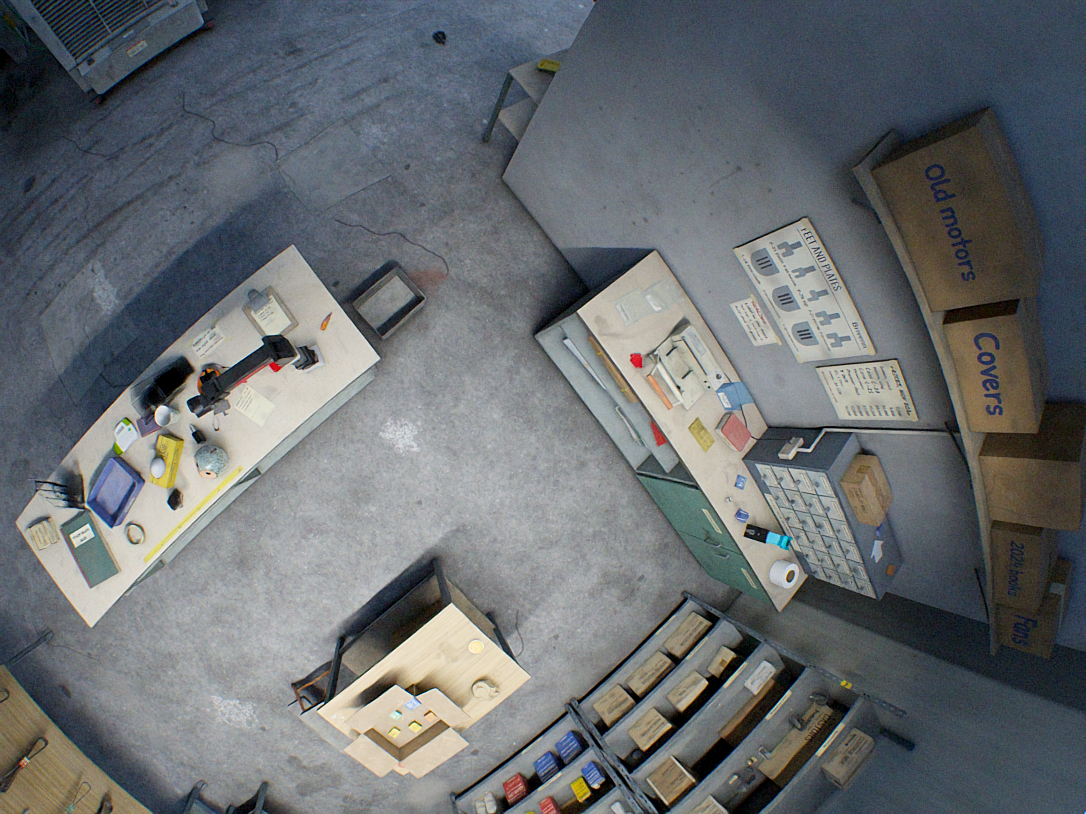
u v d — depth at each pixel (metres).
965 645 1.639
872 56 0.769
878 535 1.844
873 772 1.496
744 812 1.796
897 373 1.394
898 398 1.453
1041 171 0.575
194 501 1.507
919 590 1.944
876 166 0.811
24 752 1.097
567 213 2.524
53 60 1.698
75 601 1.302
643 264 2.112
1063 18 0.290
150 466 1.353
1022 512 0.887
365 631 2.349
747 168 1.398
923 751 1.381
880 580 1.888
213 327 1.533
